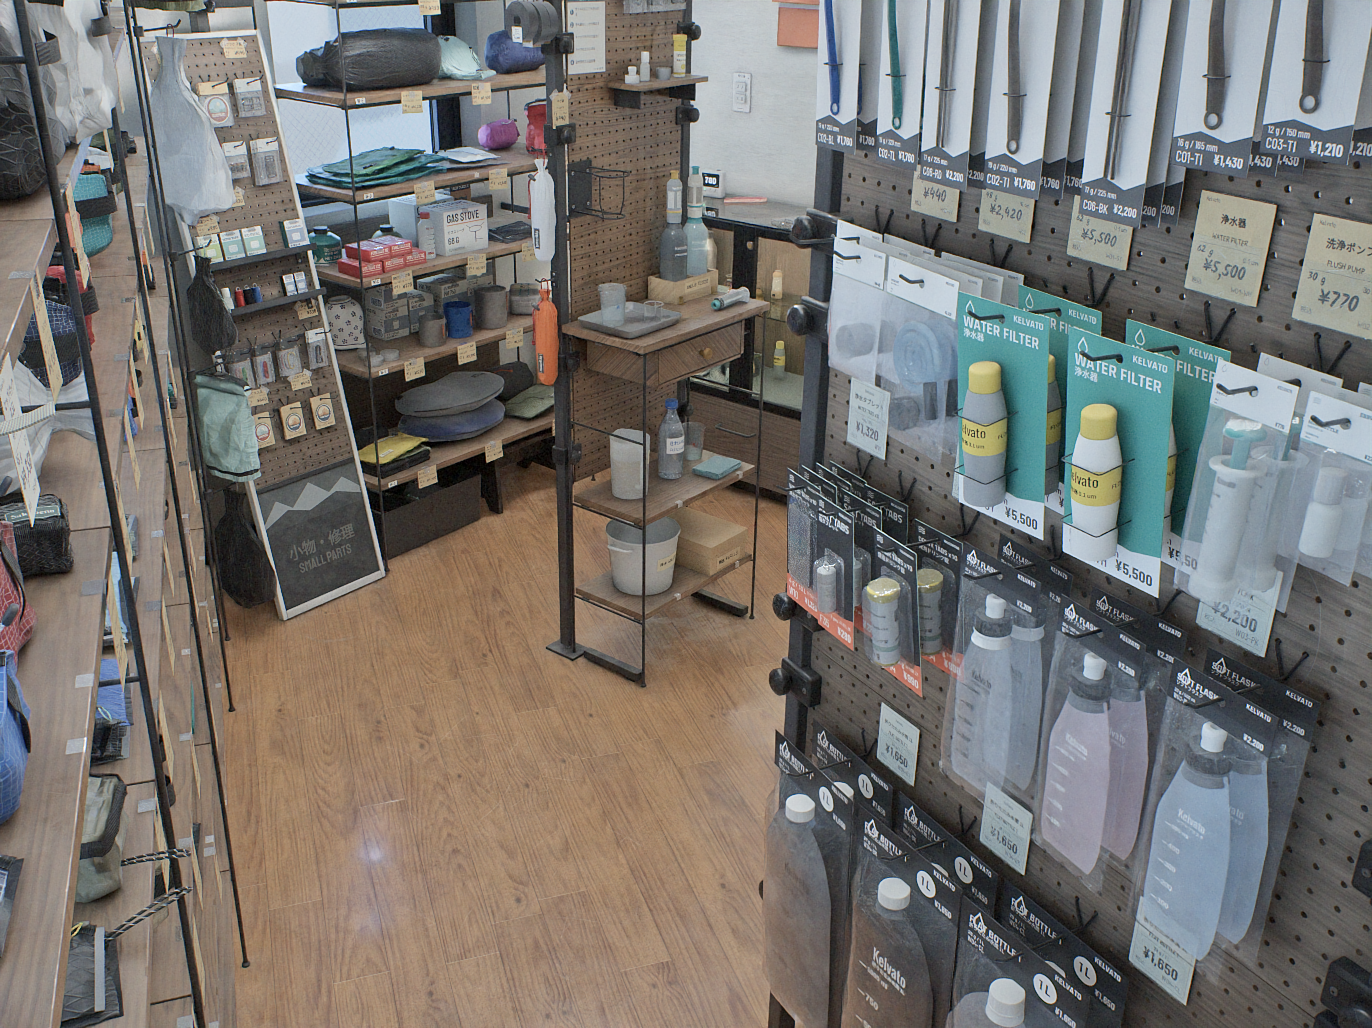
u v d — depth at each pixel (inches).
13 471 47.54
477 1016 94.55
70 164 50.73
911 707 61.17
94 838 44.27
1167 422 40.45
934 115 47.37
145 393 90.62
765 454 171.88
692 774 120.83
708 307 130.81
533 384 178.96
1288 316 40.78
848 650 64.60
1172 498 44.71
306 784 118.69
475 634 143.12
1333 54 34.45
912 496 57.97
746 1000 96.27
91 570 43.93
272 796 117.07
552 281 123.65
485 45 154.50
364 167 143.70
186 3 115.44
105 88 55.05
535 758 122.70
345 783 118.89
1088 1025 53.97
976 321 45.92
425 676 135.29
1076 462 42.18
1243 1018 48.07
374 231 162.35
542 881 107.45
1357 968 43.34
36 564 43.10
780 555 161.59
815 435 62.58
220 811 101.16
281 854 110.07
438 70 144.73
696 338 126.51
